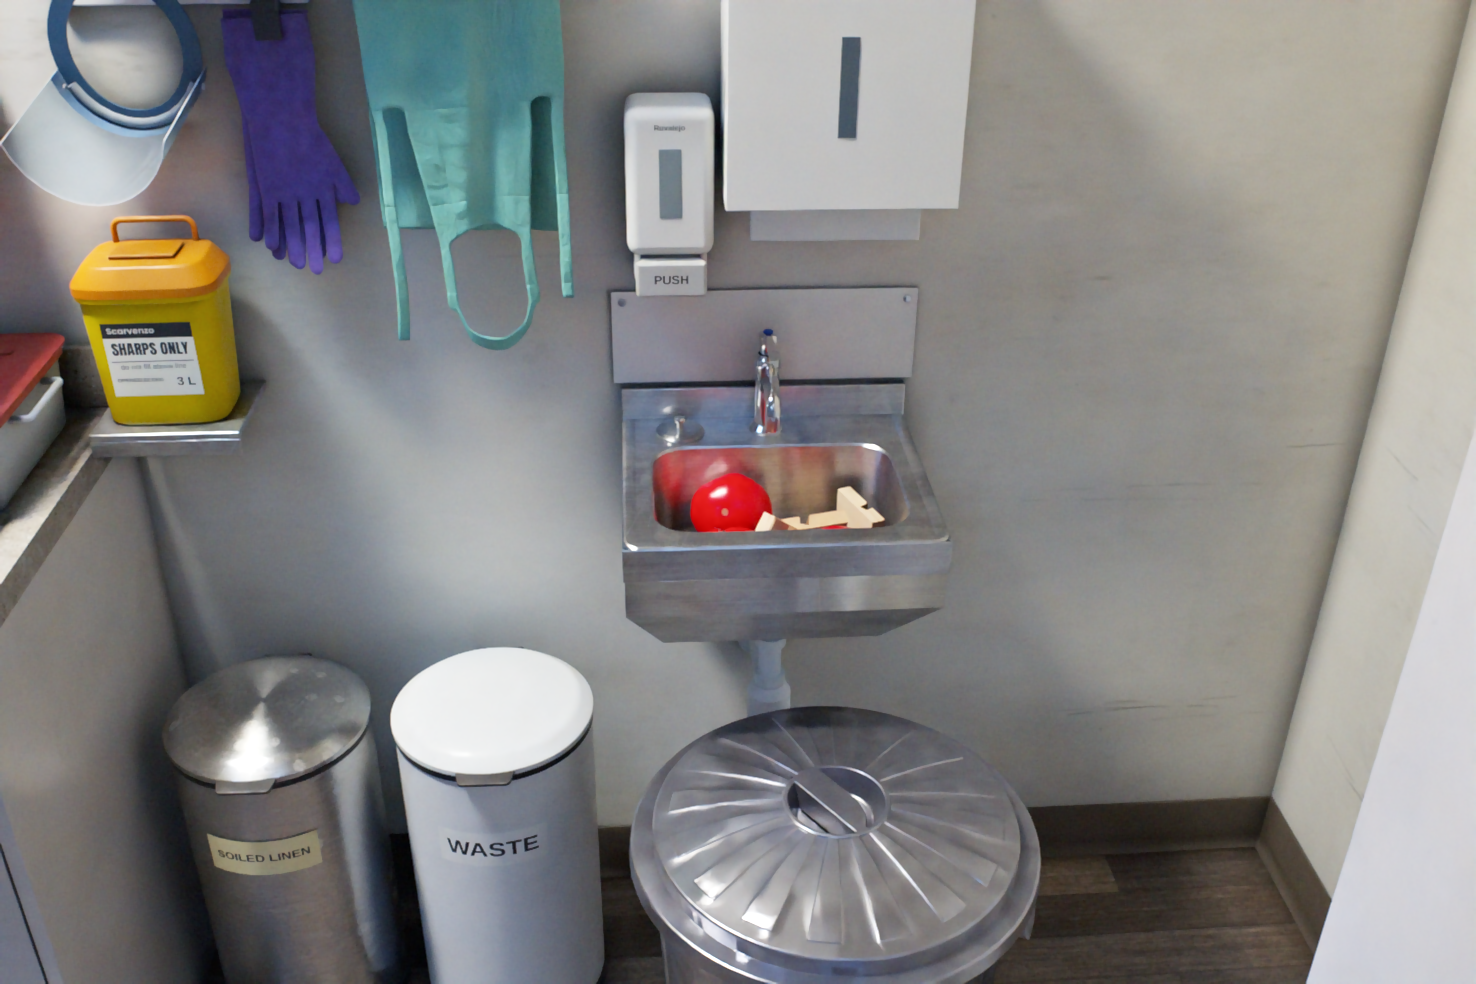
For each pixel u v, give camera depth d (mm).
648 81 1767
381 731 2233
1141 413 2055
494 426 1986
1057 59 1792
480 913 1975
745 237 1878
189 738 1867
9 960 1635
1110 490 2116
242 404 1855
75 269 1828
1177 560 2188
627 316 1914
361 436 1978
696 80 1771
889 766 1761
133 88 1722
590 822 2024
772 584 1721
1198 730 2362
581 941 2086
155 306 1713
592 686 2221
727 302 1915
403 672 2181
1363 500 2111
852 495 1904
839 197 1731
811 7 1617
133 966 1886
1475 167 1799
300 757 1849
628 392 1959
